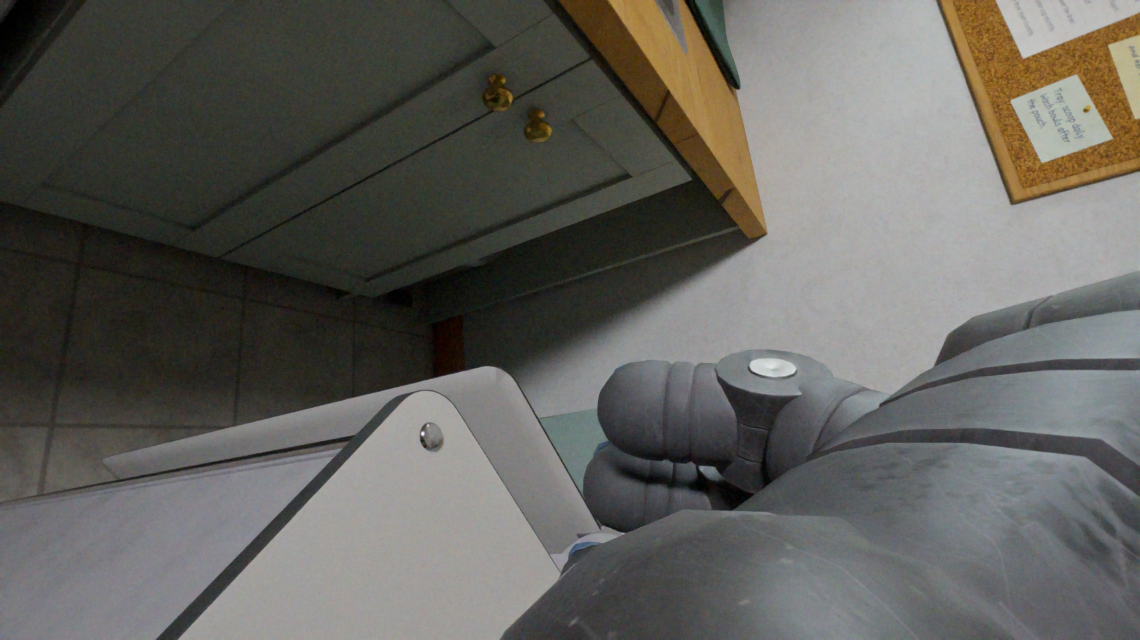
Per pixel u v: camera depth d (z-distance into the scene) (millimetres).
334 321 1207
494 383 329
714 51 957
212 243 865
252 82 556
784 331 1002
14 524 396
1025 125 851
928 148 933
